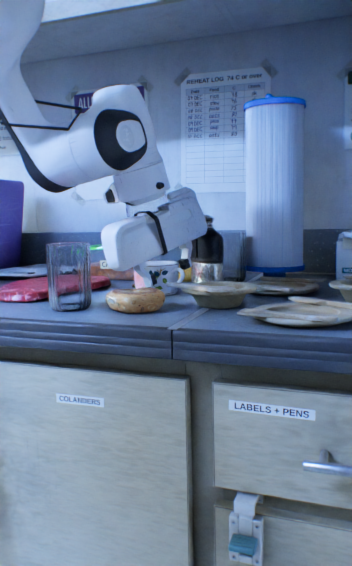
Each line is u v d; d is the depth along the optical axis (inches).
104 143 28.52
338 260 39.58
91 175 30.27
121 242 32.44
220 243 37.40
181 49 48.85
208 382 26.89
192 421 27.48
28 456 30.69
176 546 27.87
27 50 50.47
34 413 30.16
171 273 35.66
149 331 25.65
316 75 44.94
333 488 24.49
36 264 53.77
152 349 25.70
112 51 51.31
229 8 41.23
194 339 24.85
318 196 46.08
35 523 31.11
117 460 28.54
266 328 24.99
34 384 29.91
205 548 28.10
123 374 27.75
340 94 44.45
